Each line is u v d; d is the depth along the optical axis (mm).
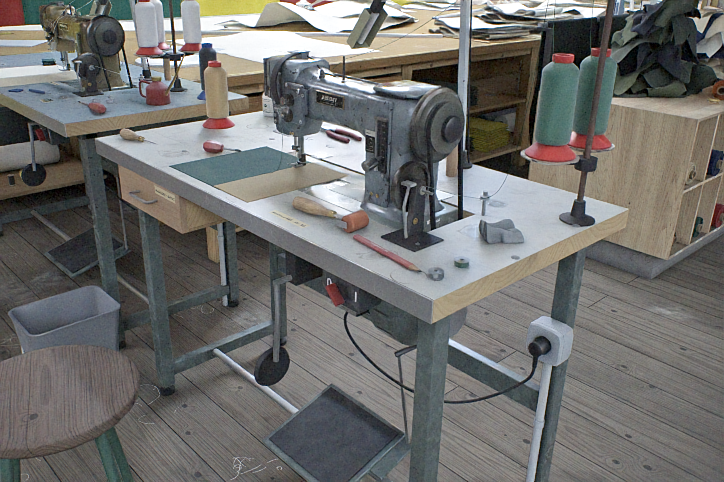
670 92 2980
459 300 1054
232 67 2913
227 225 2514
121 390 1234
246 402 2098
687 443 1961
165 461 1851
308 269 1355
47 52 3209
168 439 1934
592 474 1836
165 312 2022
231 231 2535
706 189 3055
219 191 1434
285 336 2401
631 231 2934
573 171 3067
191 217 1588
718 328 2571
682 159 2695
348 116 1352
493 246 1194
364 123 1317
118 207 3632
